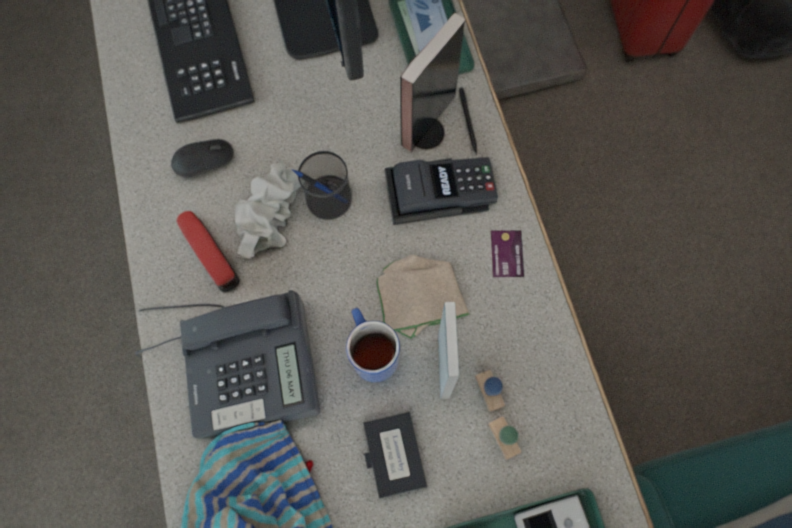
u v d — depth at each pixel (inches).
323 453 41.16
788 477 58.47
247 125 48.54
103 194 87.11
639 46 87.43
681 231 84.09
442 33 40.72
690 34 86.33
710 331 80.00
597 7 95.05
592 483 40.34
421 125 45.94
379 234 45.68
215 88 48.84
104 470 76.13
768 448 59.53
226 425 40.26
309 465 40.48
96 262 84.14
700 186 86.00
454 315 35.23
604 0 95.41
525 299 44.04
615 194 85.85
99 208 86.49
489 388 39.50
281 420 40.23
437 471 40.71
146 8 51.98
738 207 84.99
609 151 87.81
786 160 86.96
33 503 75.13
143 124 48.72
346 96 49.17
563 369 42.54
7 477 76.07
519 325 43.50
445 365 36.22
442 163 45.46
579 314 80.93
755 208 84.91
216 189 46.96
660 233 84.06
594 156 87.62
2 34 95.35
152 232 46.01
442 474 40.65
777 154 87.25
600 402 41.85
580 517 39.01
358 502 40.23
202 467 40.84
